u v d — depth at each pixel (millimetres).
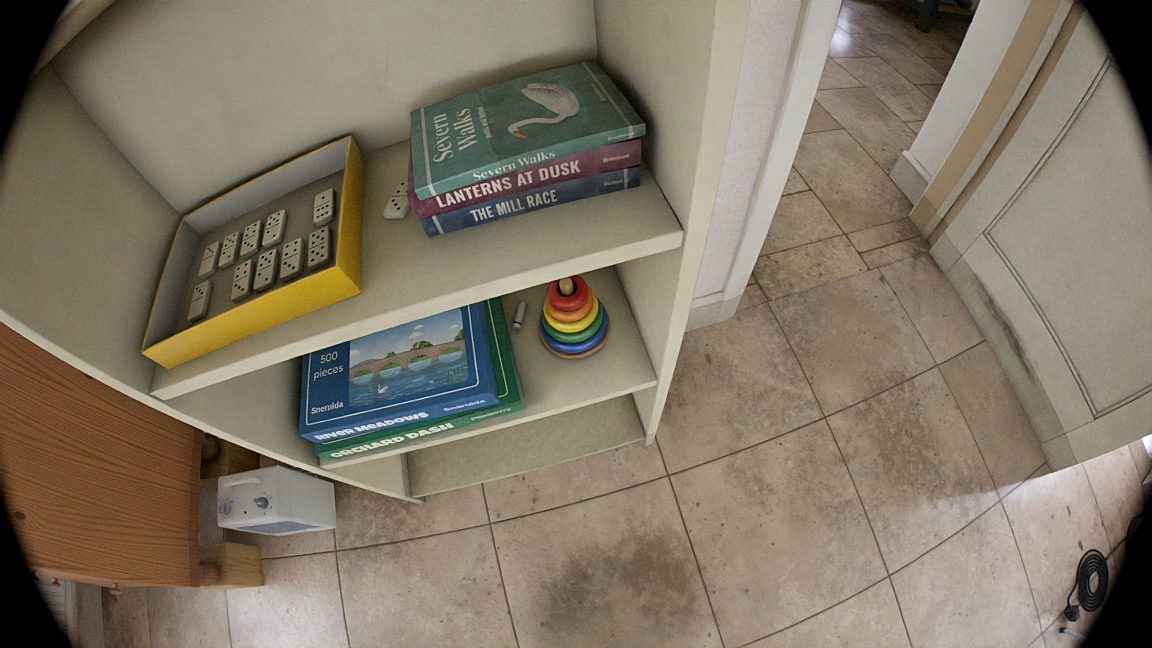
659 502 965
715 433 1032
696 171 289
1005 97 751
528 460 959
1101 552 625
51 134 213
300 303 337
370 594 899
